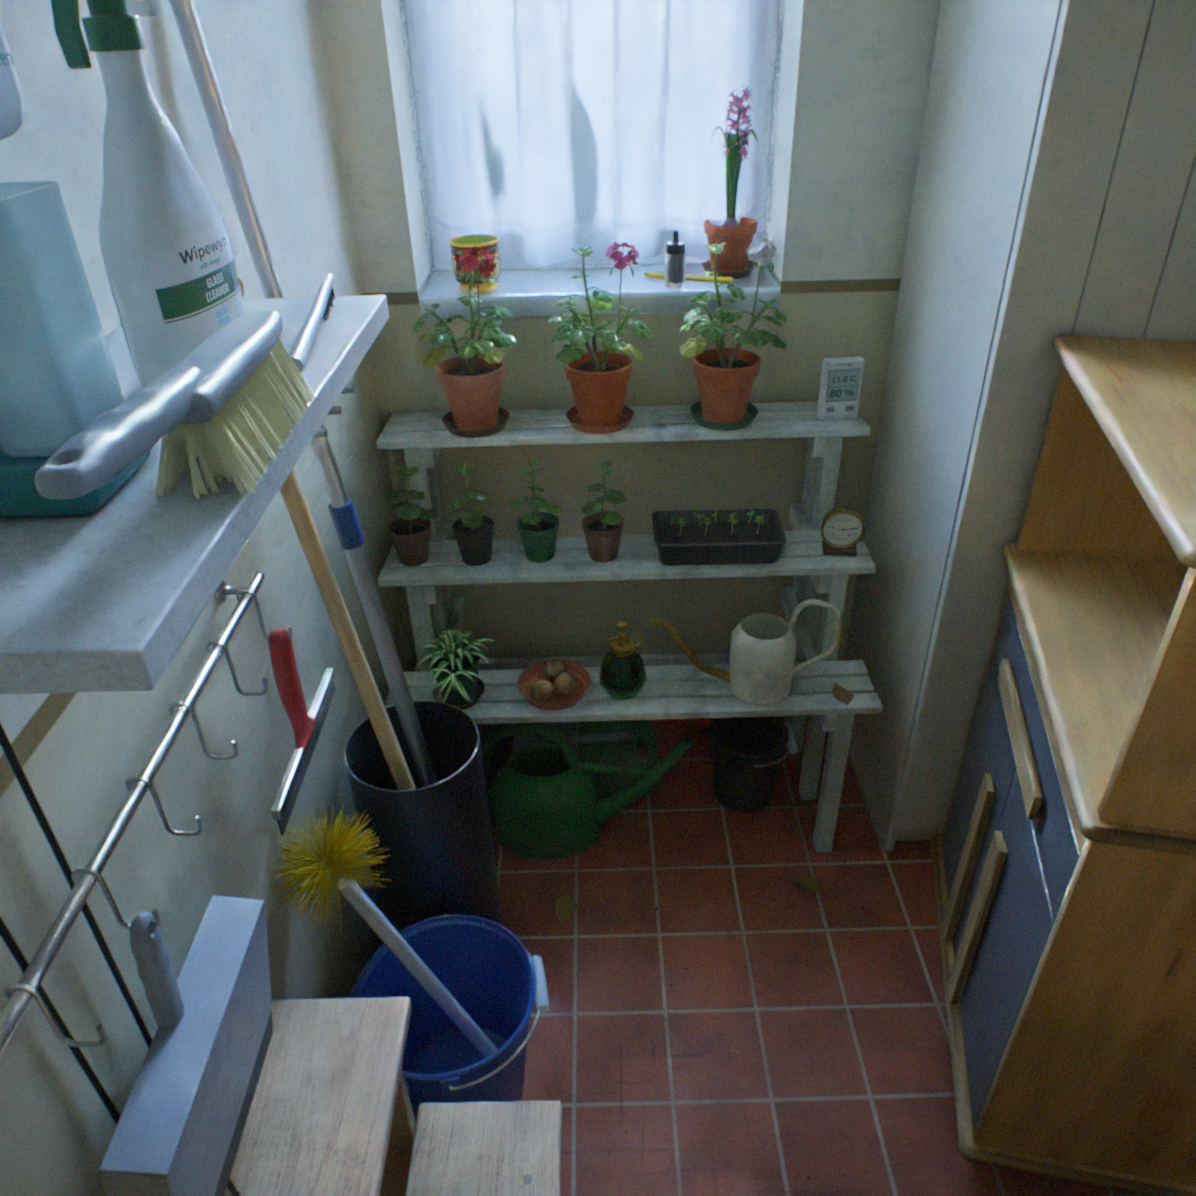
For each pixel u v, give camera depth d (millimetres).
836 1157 1324
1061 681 1111
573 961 1613
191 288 612
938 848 1713
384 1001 1051
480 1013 1490
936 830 1809
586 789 1761
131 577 428
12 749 613
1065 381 1232
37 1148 643
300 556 1260
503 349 1691
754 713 1597
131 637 386
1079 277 1191
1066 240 1166
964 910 1477
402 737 1477
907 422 1604
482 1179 1099
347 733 1467
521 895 1737
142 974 701
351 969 1450
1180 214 1150
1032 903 1119
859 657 1944
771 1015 1516
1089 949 1021
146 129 573
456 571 1627
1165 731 850
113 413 404
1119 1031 1081
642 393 1739
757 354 1700
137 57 562
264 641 1116
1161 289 1200
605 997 1552
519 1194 1084
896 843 1820
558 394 1738
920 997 1536
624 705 1613
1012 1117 1217
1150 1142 1181
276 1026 1028
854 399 1632
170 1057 720
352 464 1541
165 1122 680
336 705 1411
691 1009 1529
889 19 1414
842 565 1610
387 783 1501
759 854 1806
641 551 1670
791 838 1838
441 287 1697
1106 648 1165
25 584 425
